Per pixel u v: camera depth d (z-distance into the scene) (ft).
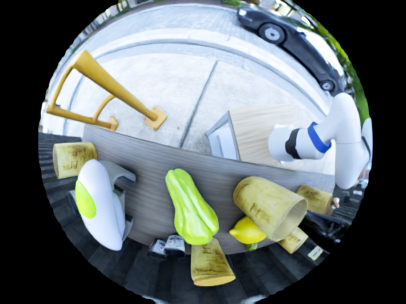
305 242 0.439
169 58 3.709
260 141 1.275
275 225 0.239
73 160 0.269
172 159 0.615
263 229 0.292
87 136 0.522
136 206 0.569
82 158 0.365
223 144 3.007
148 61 3.585
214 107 3.857
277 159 1.269
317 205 0.406
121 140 0.576
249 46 4.281
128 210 0.557
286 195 0.306
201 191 0.628
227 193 0.646
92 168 0.235
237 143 1.240
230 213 0.645
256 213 0.368
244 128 1.253
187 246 0.596
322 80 4.284
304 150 0.733
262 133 1.283
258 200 0.398
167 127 3.643
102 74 0.702
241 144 1.242
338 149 0.327
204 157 0.637
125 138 0.581
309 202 0.513
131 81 3.482
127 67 3.440
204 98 3.825
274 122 1.316
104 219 0.209
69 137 1.892
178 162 0.619
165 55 3.689
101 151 0.547
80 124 2.965
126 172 0.448
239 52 3.860
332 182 0.940
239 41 4.218
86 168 0.215
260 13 1.942
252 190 0.480
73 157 0.273
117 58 3.316
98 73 0.619
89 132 0.527
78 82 2.527
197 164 0.631
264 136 1.285
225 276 0.205
